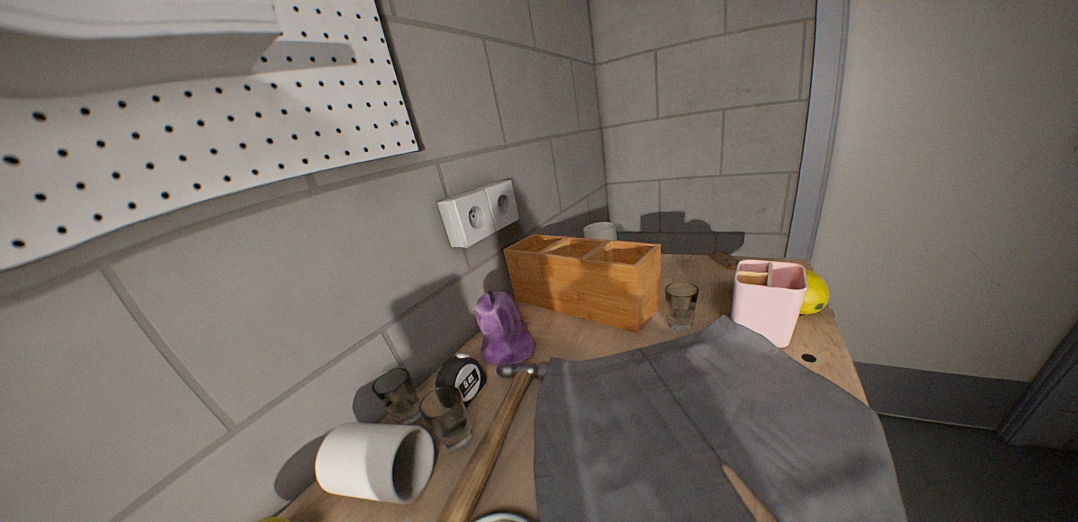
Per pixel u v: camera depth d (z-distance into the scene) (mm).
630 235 1218
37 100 136
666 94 919
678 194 1054
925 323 888
